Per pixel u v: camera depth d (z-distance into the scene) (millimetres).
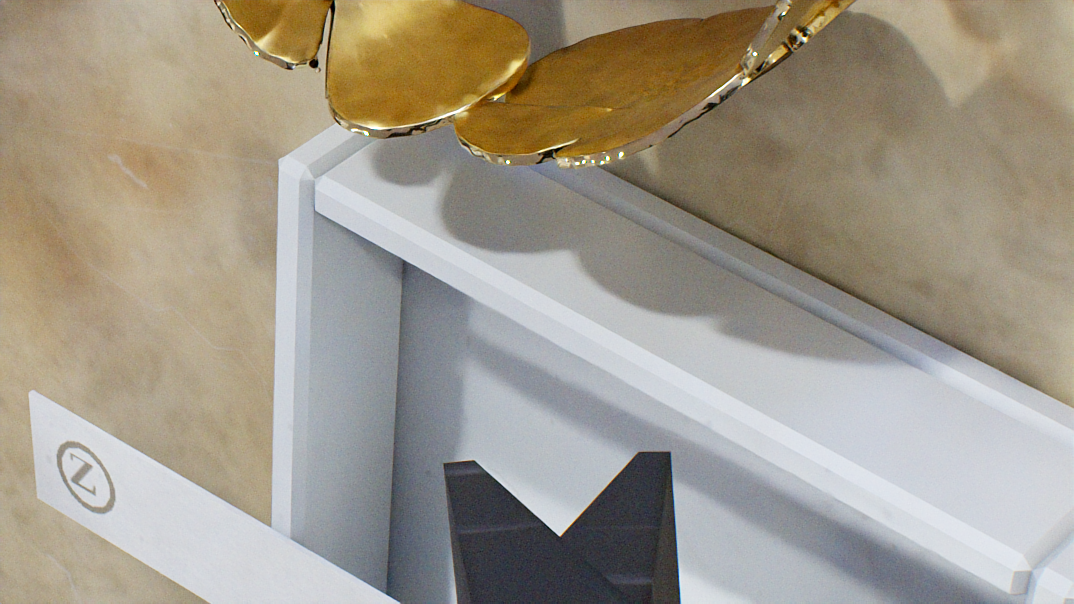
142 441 329
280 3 250
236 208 300
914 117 236
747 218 253
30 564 356
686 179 256
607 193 259
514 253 252
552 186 259
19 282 332
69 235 322
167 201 307
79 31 305
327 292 271
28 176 322
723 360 242
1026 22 225
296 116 288
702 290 248
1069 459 232
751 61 213
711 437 261
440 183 260
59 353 333
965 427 235
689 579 271
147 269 315
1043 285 235
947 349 242
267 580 290
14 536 356
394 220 257
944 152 236
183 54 296
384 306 279
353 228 260
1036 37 225
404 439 291
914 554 251
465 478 152
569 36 258
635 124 226
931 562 250
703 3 246
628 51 244
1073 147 227
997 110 230
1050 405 237
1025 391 238
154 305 317
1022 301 237
